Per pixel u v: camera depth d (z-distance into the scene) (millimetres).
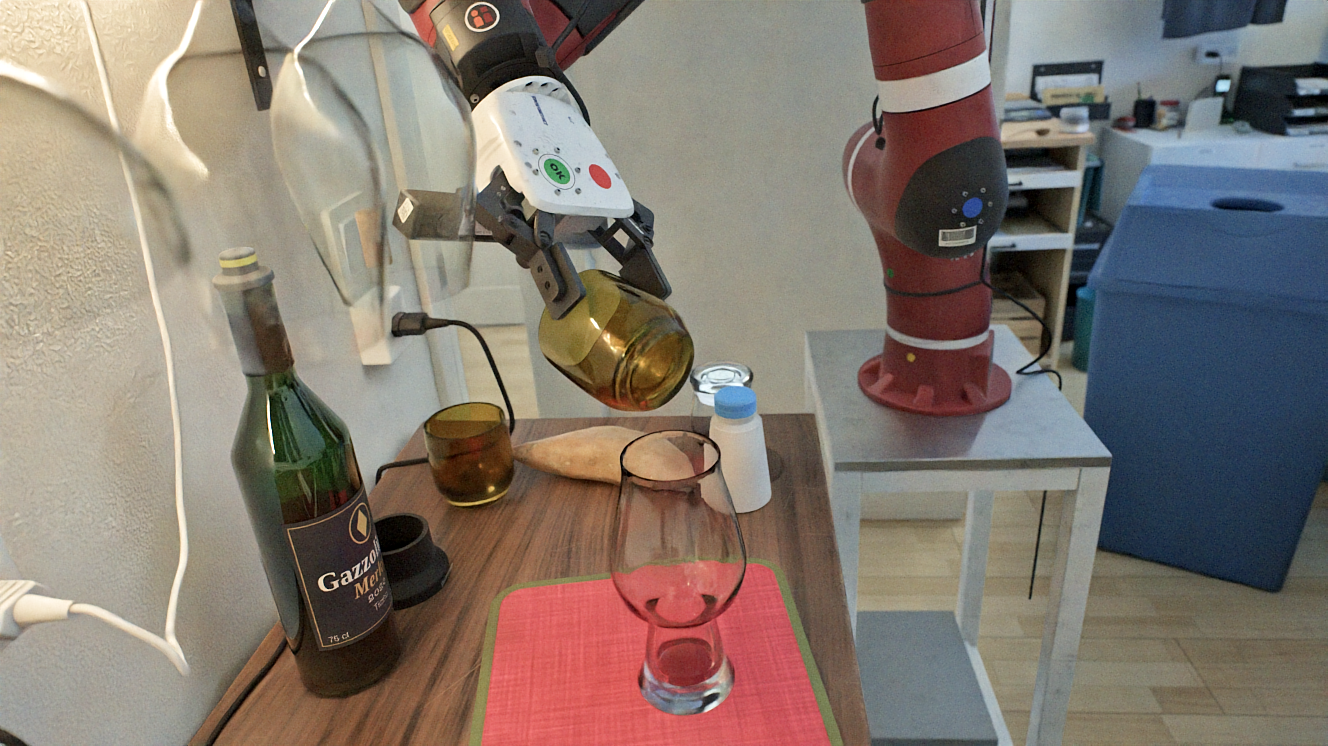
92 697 511
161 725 570
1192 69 3085
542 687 591
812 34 1745
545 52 572
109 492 529
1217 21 2838
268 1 721
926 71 784
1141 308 1775
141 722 551
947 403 1116
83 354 511
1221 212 1652
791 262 1951
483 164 562
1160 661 1722
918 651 1453
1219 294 1670
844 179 1033
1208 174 1973
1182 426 1830
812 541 728
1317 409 1676
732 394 751
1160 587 1923
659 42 1776
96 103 526
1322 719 1568
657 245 1961
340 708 589
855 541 1068
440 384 1080
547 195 543
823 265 1948
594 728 555
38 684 473
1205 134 2915
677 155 1871
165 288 584
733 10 1738
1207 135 2897
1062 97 3080
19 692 461
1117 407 1887
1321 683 1644
